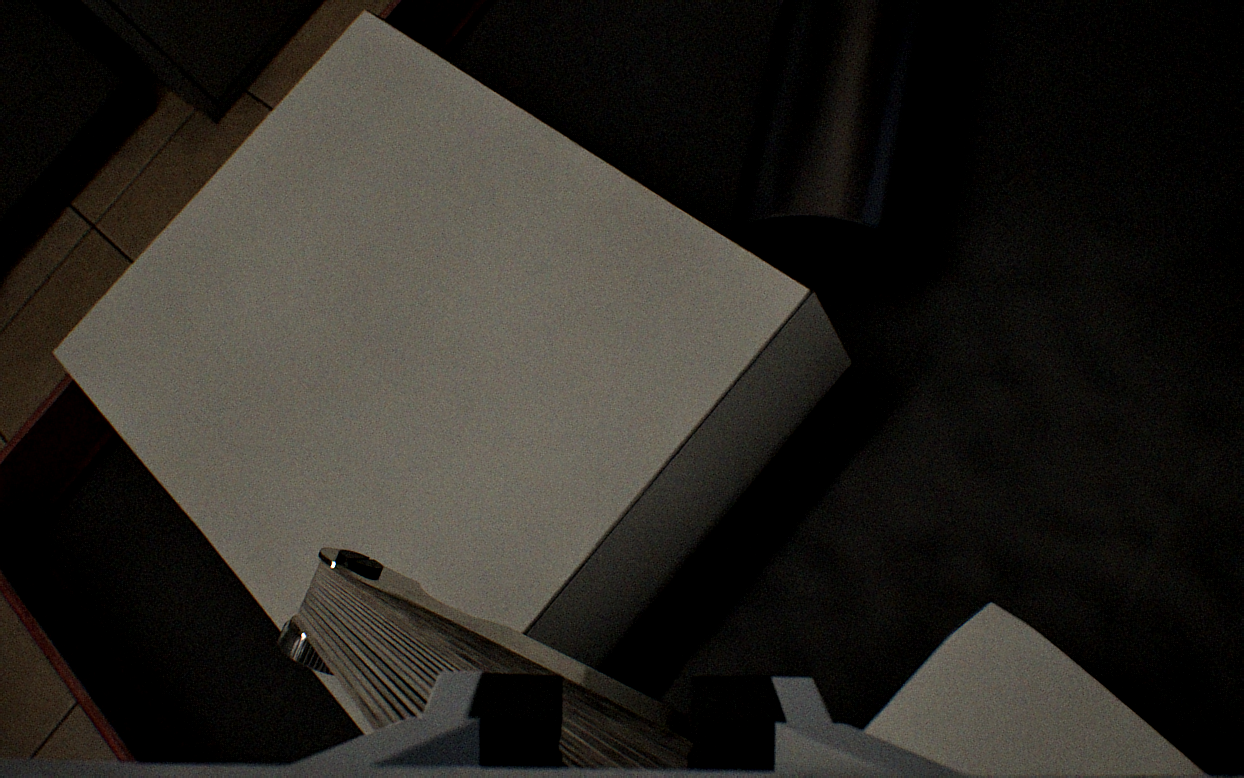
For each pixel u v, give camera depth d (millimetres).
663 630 389
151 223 1849
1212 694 323
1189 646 330
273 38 1890
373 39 487
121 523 498
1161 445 355
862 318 409
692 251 385
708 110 473
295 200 465
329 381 420
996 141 418
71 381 500
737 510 397
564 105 503
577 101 501
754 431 382
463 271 418
